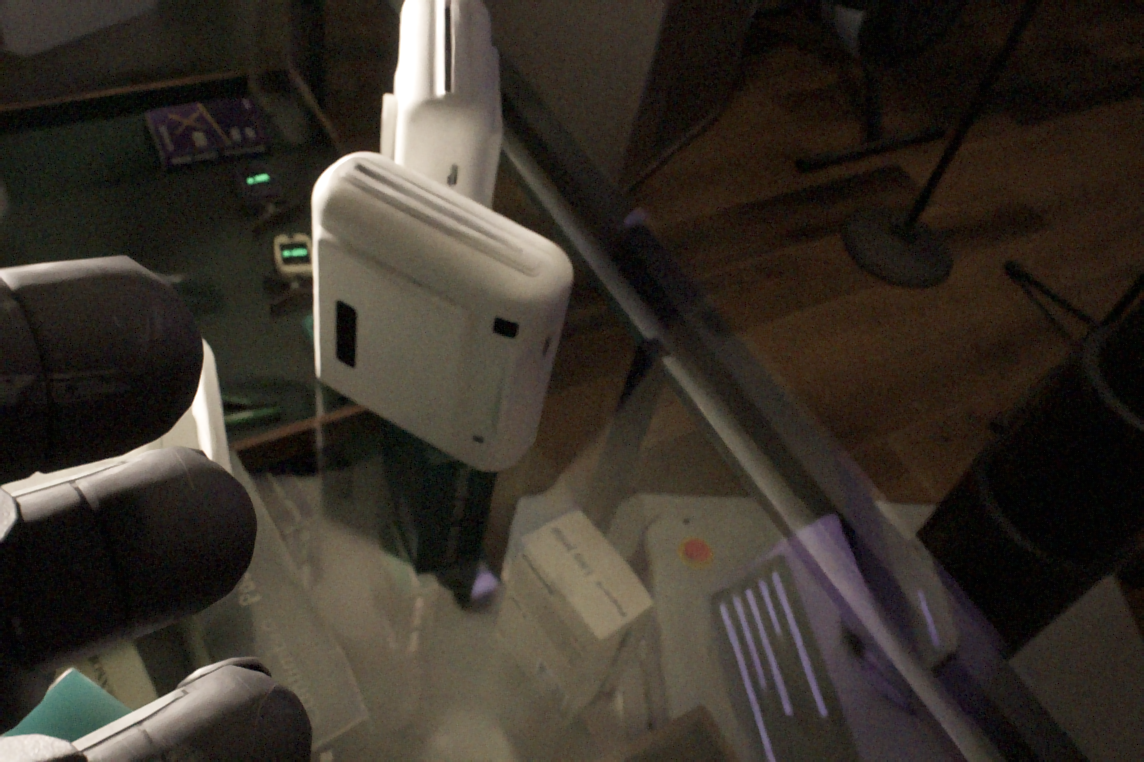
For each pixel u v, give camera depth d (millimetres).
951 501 1089
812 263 2161
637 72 1909
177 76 1050
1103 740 1247
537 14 1960
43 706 278
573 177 681
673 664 1203
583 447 1737
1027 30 3032
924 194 2125
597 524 755
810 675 1228
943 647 506
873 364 2001
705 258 2106
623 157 2045
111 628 134
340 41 2346
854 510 547
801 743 1171
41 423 109
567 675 658
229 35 1046
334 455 1071
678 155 2313
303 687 526
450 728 912
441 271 420
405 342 452
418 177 444
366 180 433
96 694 283
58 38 648
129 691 762
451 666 949
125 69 1016
